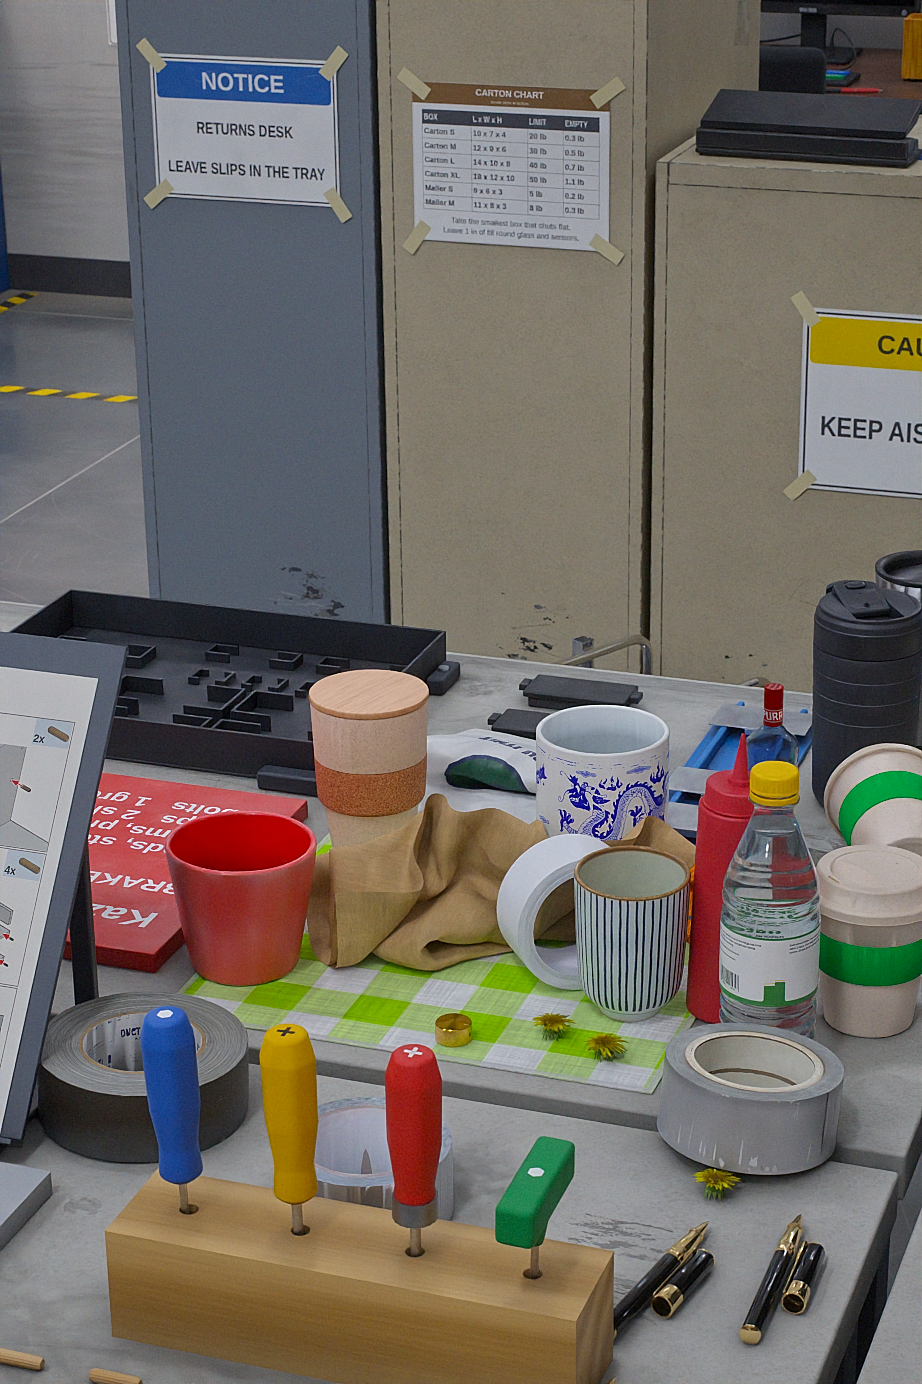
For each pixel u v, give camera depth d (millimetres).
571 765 2047
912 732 2200
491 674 2525
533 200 3761
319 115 3821
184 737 2319
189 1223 1555
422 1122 1475
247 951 1946
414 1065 1466
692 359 3769
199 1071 1757
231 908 1926
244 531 4097
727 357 3751
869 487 3746
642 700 2462
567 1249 1526
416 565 4021
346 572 4064
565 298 3799
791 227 3658
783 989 1793
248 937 1939
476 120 3748
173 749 2327
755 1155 1704
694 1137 1716
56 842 1788
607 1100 1813
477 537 3973
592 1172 1731
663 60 3714
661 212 3709
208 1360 1552
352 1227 1549
